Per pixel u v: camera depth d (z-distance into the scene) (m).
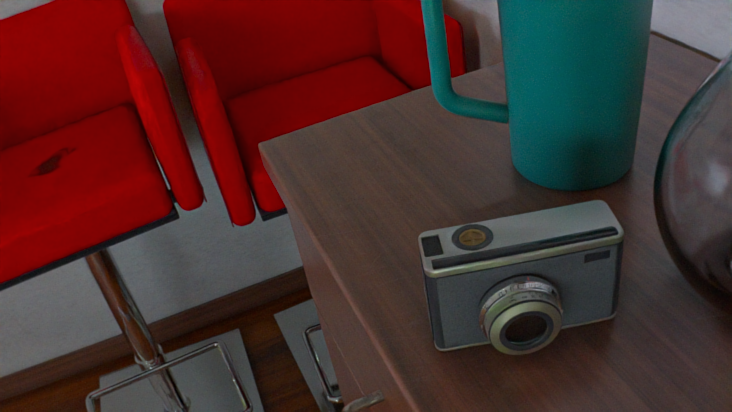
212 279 1.701
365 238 0.479
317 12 1.370
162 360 1.401
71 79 1.240
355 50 1.426
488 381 0.352
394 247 0.465
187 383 1.566
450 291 0.349
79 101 1.260
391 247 0.465
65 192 1.009
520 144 0.491
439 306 0.356
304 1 1.354
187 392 1.541
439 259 0.346
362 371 0.554
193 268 1.663
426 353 0.377
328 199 0.530
